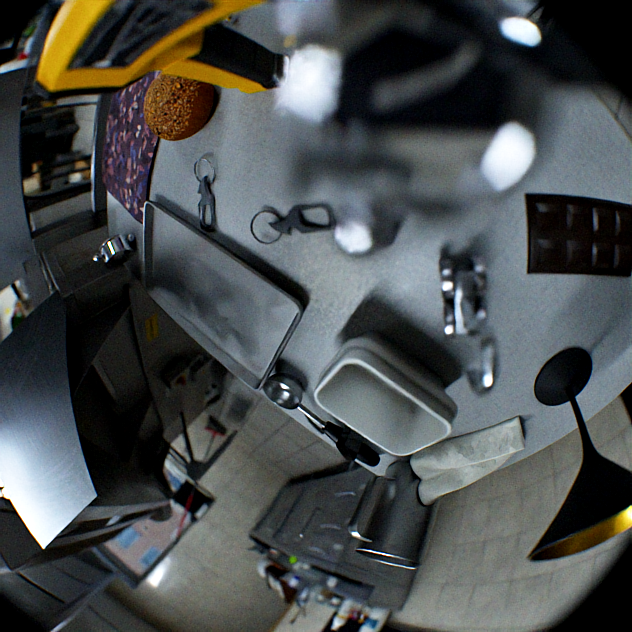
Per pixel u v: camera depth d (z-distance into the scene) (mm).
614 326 78
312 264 226
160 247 338
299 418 375
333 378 239
